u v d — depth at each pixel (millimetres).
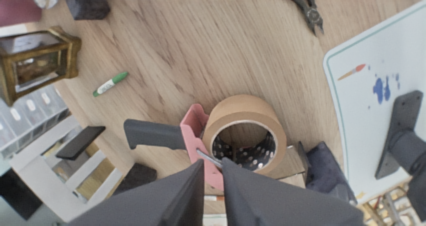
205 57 188
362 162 211
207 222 386
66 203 285
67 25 192
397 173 205
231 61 185
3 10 108
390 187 230
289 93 189
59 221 2885
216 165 192
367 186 236
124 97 238
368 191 243
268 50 170
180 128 182
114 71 219
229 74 193
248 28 163
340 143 206
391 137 166
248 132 227
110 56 208
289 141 221
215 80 200
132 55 202
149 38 187
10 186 2066
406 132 149
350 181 236
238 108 161
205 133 172
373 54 135
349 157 212
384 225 594
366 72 148
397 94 144
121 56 206
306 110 194
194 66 196
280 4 143
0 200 1731
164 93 222
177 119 238
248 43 171
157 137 203
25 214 2117
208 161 183
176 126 205
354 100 169
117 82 218
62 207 270
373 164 208
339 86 167
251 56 178
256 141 232
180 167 289
